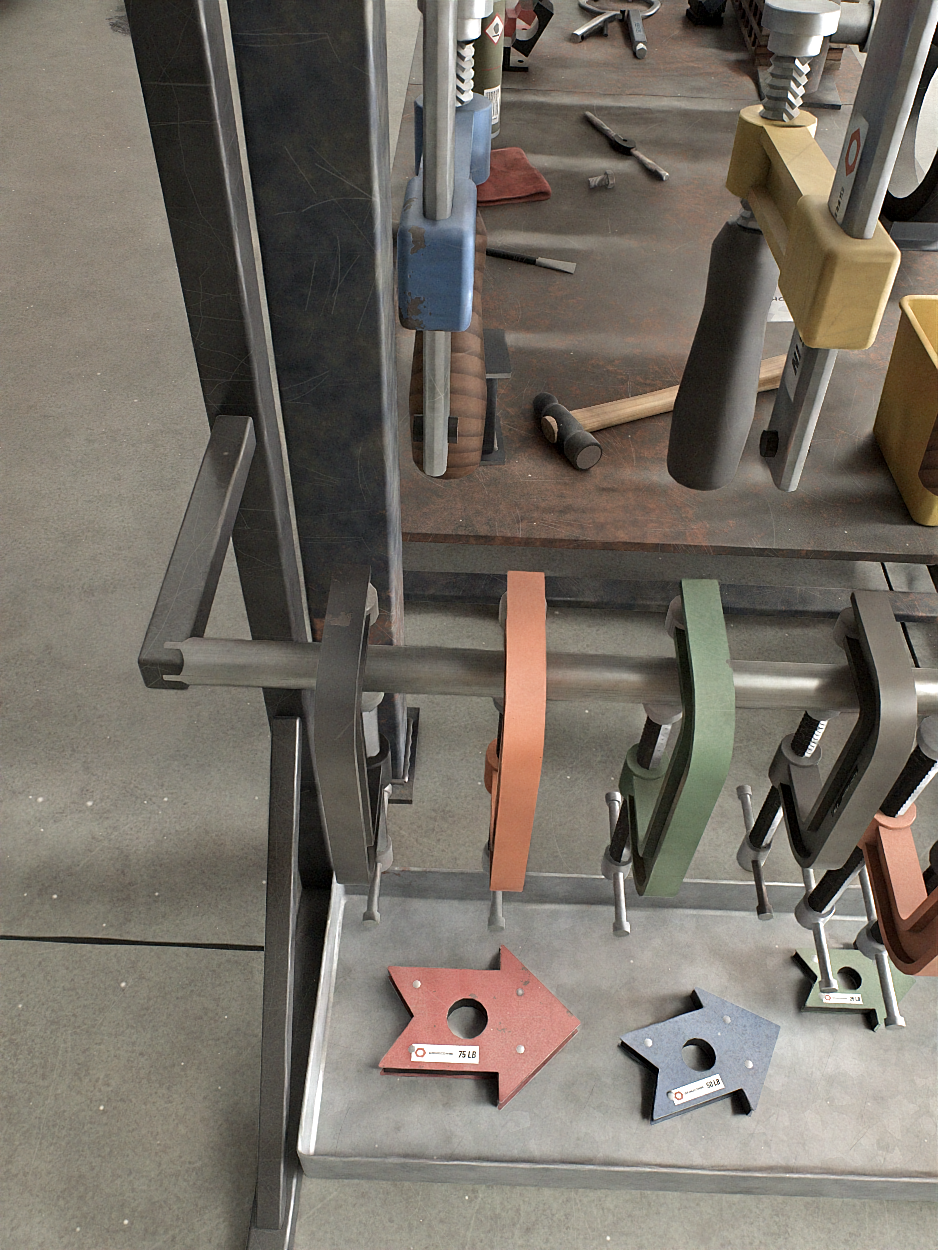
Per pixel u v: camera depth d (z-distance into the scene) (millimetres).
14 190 1909
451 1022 869
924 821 1061
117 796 1047
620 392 1052
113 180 1949
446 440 282
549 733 1119
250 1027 896
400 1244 790
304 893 948
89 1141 831
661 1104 813
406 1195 813
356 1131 809
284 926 749
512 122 1490
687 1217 809
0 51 2355
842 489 961
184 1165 821
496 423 1002
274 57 543
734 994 894
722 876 1010
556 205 1322
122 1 2603
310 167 586
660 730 513
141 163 2001
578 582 1170
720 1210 813
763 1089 841
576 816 1050
